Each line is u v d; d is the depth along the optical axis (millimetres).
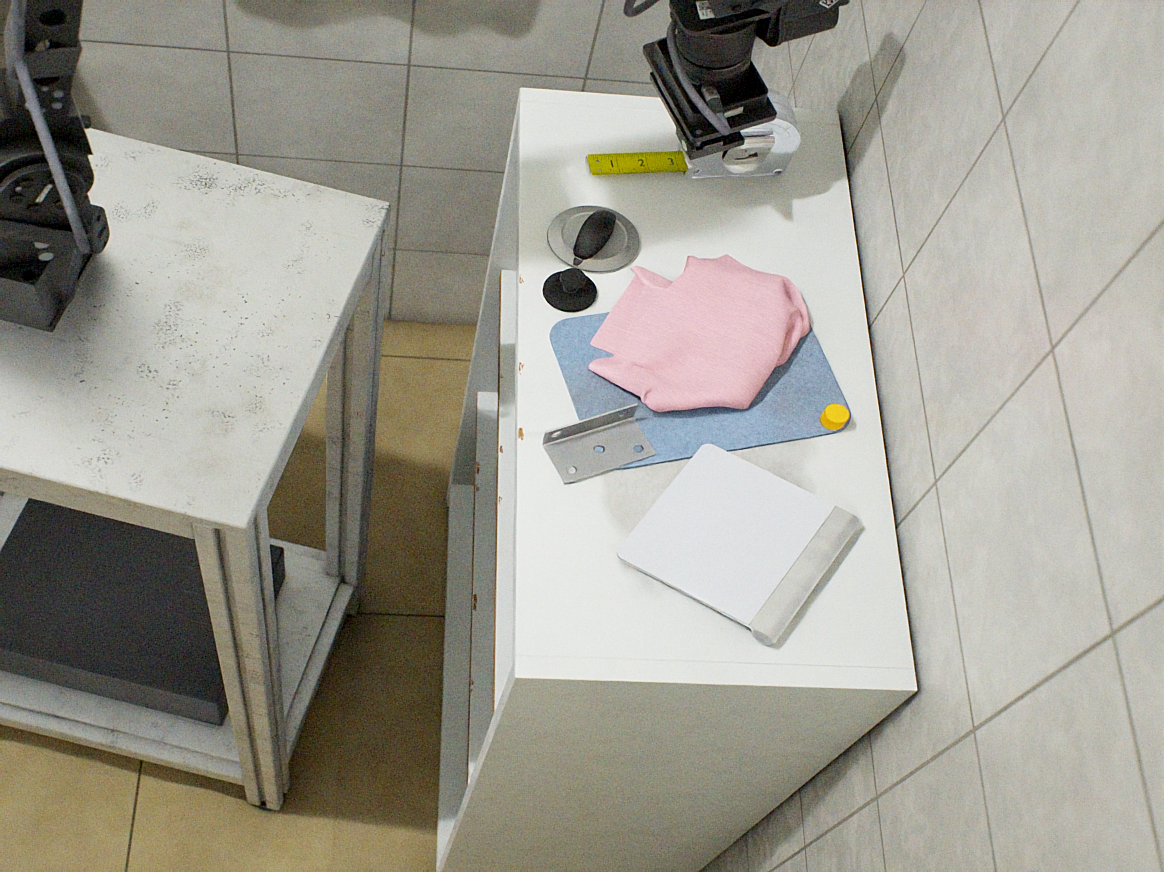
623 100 1351
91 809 1863
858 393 1216
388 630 2030
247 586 1167
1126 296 827
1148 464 792
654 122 1341
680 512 1130
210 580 1174
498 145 1903
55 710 1773
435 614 2050
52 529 1783
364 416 1490
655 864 1684
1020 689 927
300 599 1881
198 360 1127
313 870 1857
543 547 1112
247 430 1101
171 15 1690
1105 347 847
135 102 1826
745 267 1261
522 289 1230
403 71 1776
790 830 1388
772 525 1127
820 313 1253
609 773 1307
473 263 2148
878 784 1165
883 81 1264
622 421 1170
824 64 1441
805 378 1213
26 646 1706
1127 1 848
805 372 1216
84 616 1733
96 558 1771
